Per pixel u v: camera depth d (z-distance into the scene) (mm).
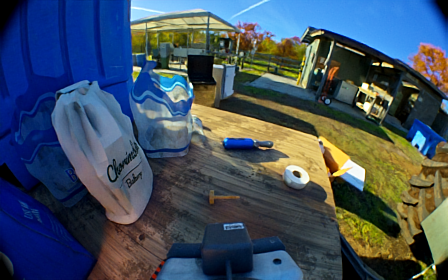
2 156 136
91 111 191
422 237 438
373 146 2084
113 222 278
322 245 287
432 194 407
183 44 15643
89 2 240
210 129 692
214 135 651
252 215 354
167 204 350
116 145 222
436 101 2958
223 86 2669
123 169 257
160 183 401
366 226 852
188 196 380
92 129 183
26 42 129
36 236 86
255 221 341
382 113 3409
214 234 89
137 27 6397
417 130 2585
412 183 607
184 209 346
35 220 117
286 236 310
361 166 1531
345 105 4642
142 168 330
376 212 955
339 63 4733
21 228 67
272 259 83
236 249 74
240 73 6547
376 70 3515
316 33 3706
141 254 238
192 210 347
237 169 489
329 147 1227
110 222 276
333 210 375
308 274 232
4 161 143
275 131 755
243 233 88
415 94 4805
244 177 462
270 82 5561
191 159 503
